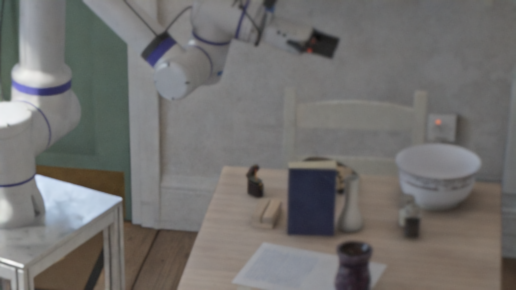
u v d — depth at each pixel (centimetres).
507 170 487.0
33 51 401.3
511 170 486.6
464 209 374.4
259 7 369.5
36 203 404.7
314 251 358.8
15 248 391.9
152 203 531.9
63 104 408.8
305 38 365.9
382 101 495.5
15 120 393.5
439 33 480.5
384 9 481.7
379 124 407.1
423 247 358.1
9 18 517.1
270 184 391.6
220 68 379.0
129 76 514.9
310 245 361.5
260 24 369.2
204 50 372.2
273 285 345.2
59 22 398.9
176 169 525.9
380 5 481.5
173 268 509.8
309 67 496.8
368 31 486.2
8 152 394.5
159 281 502.4
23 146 395.9
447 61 483.9
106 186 536.0
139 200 535.0
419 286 342.0
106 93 520.1
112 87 518.5
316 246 360.9
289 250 359.6
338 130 503.9
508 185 489.1
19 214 401.2
